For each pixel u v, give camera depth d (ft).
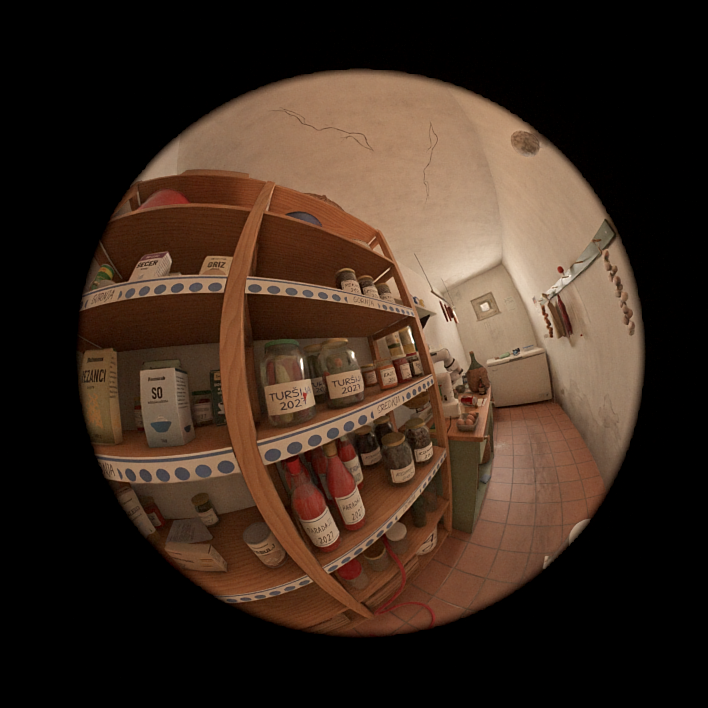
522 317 5.618
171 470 0.219
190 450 0.356
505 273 5.960
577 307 1.169
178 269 0.858
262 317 1.172
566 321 1.651
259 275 1.682
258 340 1.656
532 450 2.171
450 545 1.085
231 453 0.462
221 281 0.616
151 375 0.350
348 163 1.697
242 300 0.693
